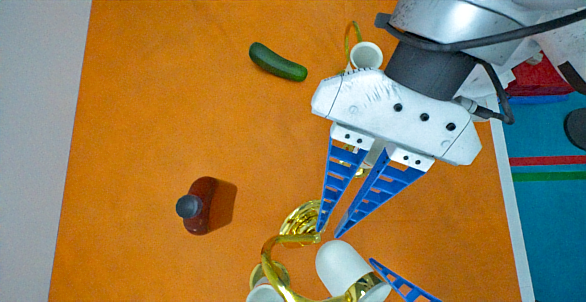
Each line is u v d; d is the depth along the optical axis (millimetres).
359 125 186
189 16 616
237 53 598
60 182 526
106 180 539
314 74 590
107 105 570
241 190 537
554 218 1323
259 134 561
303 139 560
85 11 600
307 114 571
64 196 531
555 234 1307
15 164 439
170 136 558
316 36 609
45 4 500
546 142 1401
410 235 523
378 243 520
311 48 603
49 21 508
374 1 629
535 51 381
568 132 1397
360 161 209
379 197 238
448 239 522
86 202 529
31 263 463
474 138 179
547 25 110
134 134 558
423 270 510
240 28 611
